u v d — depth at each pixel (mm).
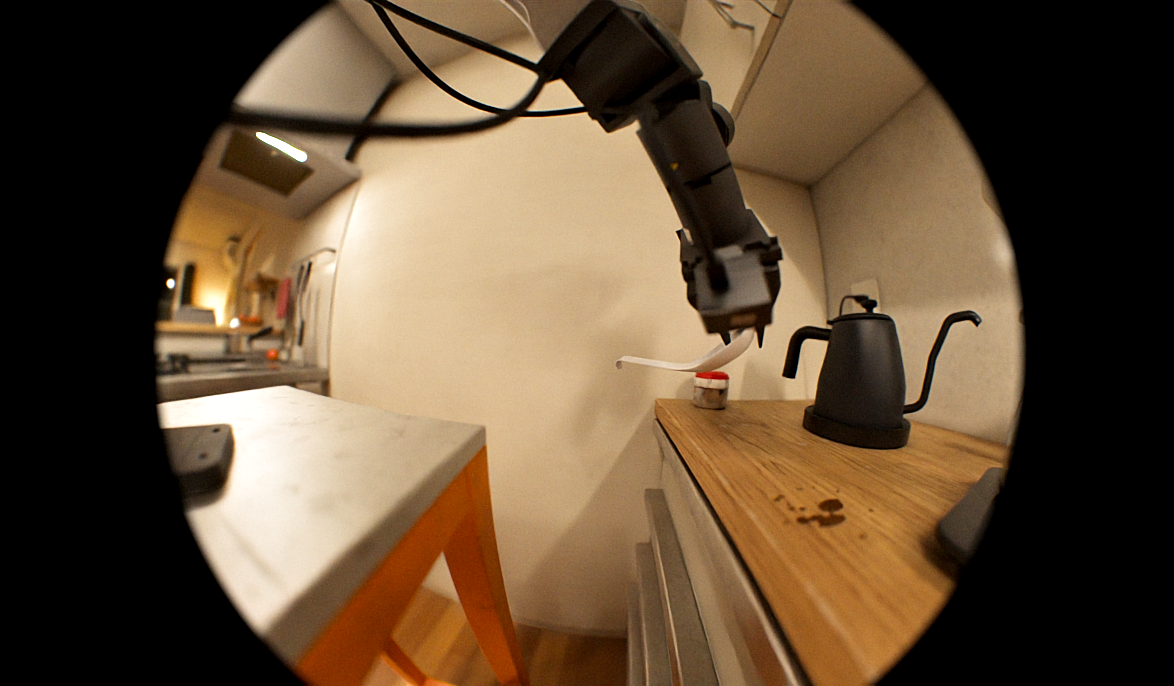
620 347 468
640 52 72
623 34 64
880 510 62
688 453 230
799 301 424
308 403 128
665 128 109
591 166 470
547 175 481
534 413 488
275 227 711
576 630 487
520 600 505
